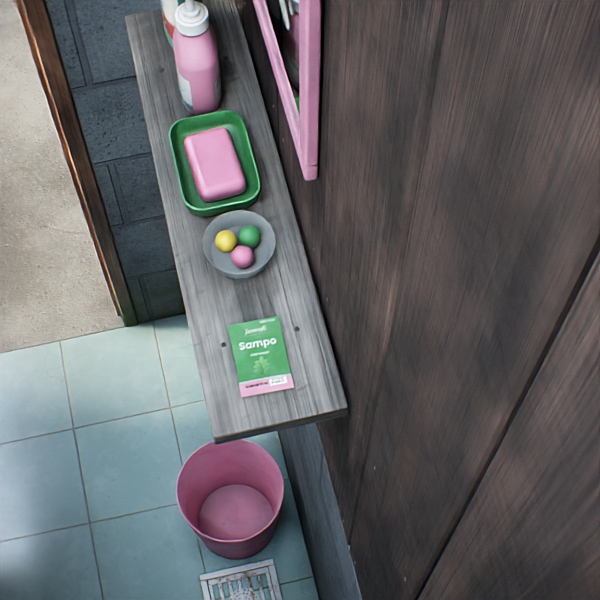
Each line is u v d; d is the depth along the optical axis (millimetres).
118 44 1518
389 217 676
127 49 1532
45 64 1511
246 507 2114
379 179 681
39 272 2352
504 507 542
